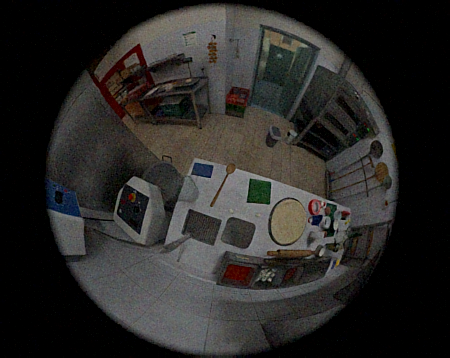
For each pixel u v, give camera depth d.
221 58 0.800
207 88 1.389
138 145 0.761
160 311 0.091
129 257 0.282
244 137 1.794
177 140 1.802
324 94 0.592
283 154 1.689
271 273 0.390
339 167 1.186
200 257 0.490
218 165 0.659
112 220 0.449
